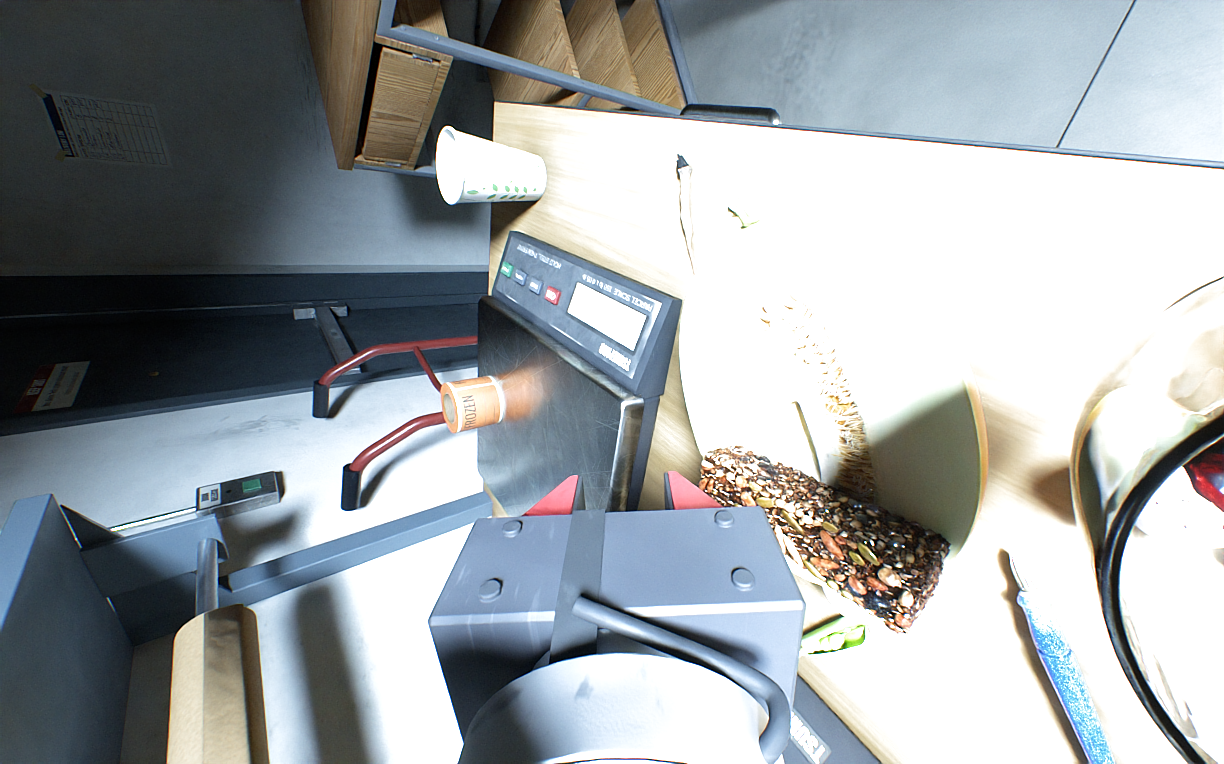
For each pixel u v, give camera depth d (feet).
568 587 0.399
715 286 0.889
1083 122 2.672
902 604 0.580
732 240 0.841
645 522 0.481
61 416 3.140
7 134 4.789
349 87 3.202
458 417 1.873
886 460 0.689
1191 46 2.337
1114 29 2.525
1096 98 2.617
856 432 0.722
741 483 0.764
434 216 7.793
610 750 0.258
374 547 2.505
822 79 3.770
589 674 0.302
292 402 3.807
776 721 0.304
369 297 7.035
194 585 1.989
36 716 1.233
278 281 6.221
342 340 5.537
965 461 0.609
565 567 0.422
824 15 3.678
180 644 1.489
